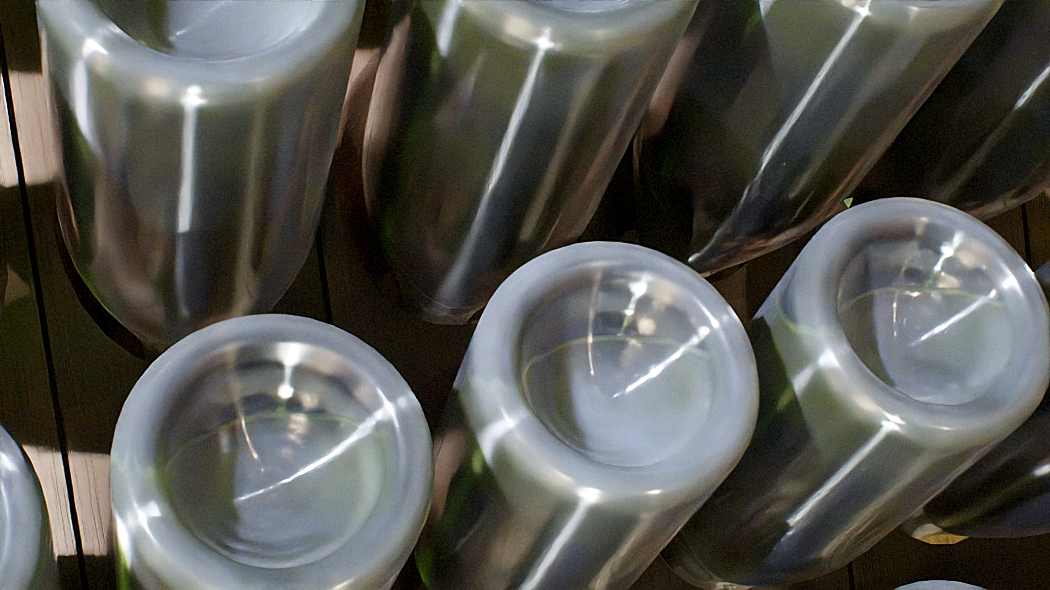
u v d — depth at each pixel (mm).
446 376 634
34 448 586
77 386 589
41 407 586
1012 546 718
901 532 699
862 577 695
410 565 663
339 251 617
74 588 593
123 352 594
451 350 633
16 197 579
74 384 589
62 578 591
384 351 624
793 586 684
